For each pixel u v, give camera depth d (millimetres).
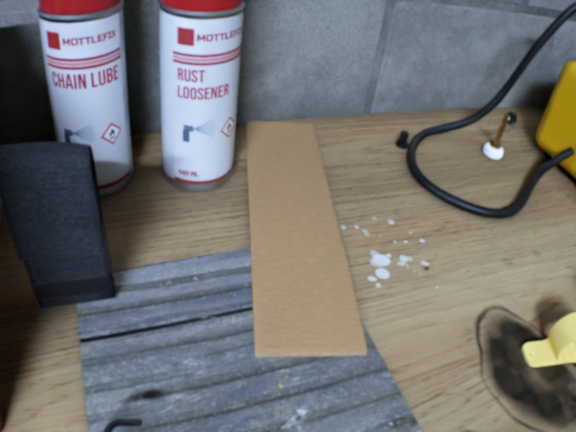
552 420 274
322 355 298
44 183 231
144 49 422
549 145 511
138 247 356
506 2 522
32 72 395
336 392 280
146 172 427
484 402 284
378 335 319
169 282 331
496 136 509
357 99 542
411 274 366
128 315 305
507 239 412
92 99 340
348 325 315
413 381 293
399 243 392
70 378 266
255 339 298
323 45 483
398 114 567
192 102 361
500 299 355
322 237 377
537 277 377
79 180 237
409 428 264
